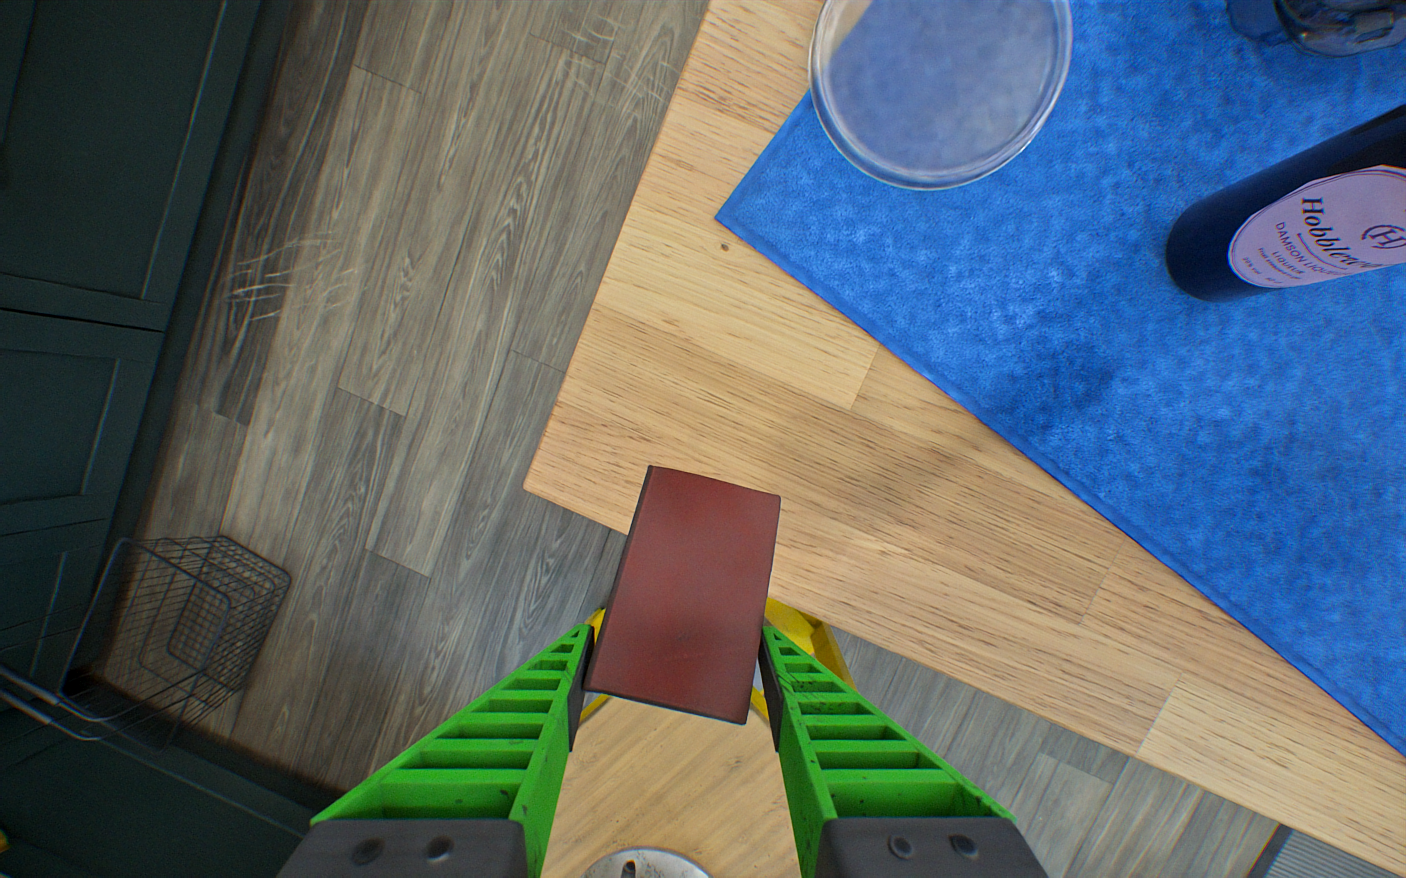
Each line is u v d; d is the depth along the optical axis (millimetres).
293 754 1365
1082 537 331
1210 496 319
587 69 1150
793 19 316
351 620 1317
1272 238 245
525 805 101
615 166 1165
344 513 1292
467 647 1299
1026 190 311
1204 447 317
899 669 1221
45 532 1111
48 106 874
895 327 324
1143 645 334
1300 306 306
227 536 1322
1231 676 332
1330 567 318
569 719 137
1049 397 321
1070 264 313
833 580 346
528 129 1172
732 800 467
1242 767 336
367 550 1296
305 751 1362
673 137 327
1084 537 331
